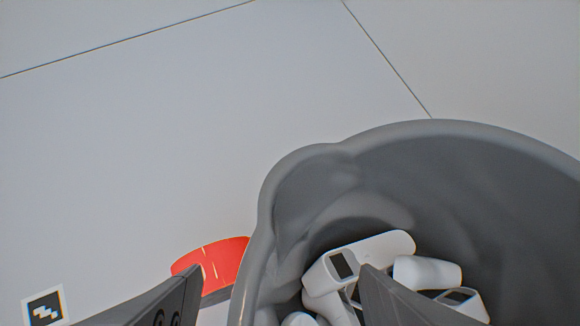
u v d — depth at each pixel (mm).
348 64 661
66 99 604
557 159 312
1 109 591
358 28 700
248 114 606
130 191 540
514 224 377
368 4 655
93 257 497
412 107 626
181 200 537
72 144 569
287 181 305
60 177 545
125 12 621
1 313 463
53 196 531
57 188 537
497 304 441
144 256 500
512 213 371
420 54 582
